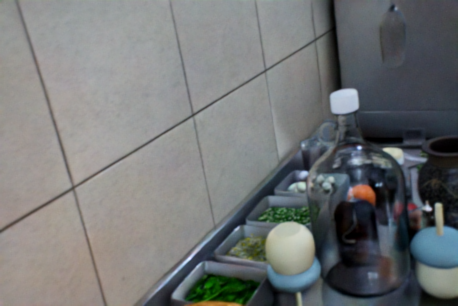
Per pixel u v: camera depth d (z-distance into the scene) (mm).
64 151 749
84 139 777
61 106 742
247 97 1167
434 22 1351
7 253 681
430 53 1381
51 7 727
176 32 954
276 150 1291
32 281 713
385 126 1512
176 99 955
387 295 871
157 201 917
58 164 740
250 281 924
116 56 828
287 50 1326
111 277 831
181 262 951
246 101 1164
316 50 1481
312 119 1468
